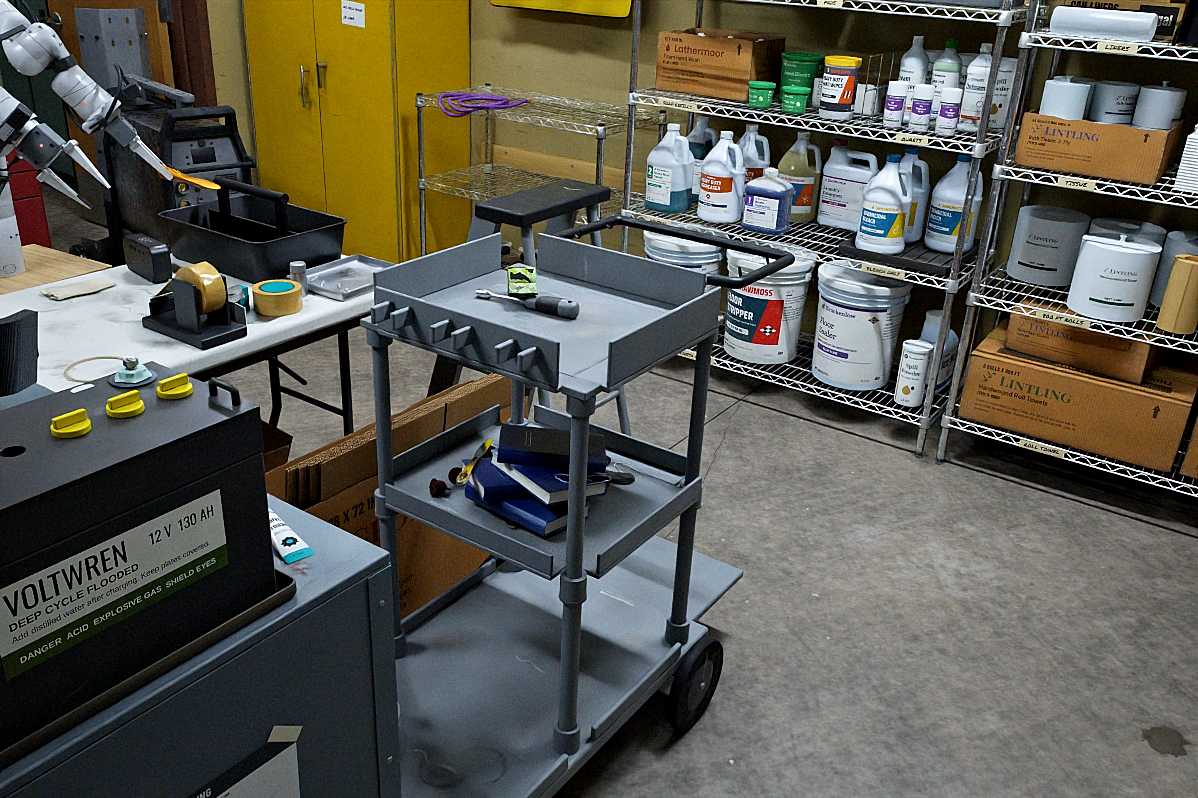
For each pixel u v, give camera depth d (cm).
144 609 95.6
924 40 340.8
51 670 89.2
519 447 186.0
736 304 362.1
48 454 89.8
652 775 207.2
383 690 124.1
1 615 83.9
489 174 459.2
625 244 377.4
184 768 101.2
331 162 453.2
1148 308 328.2
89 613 90.7
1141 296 289.7
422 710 194.1
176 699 97.9
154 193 383.5
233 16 457.0
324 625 112.4
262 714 108.2
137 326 215.7
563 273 205.5
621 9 387.8
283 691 109.9
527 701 197.5
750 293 356.1
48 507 84.7
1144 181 278.7
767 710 225.9
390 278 182.8
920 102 304.7
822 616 257.7
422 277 189.6
